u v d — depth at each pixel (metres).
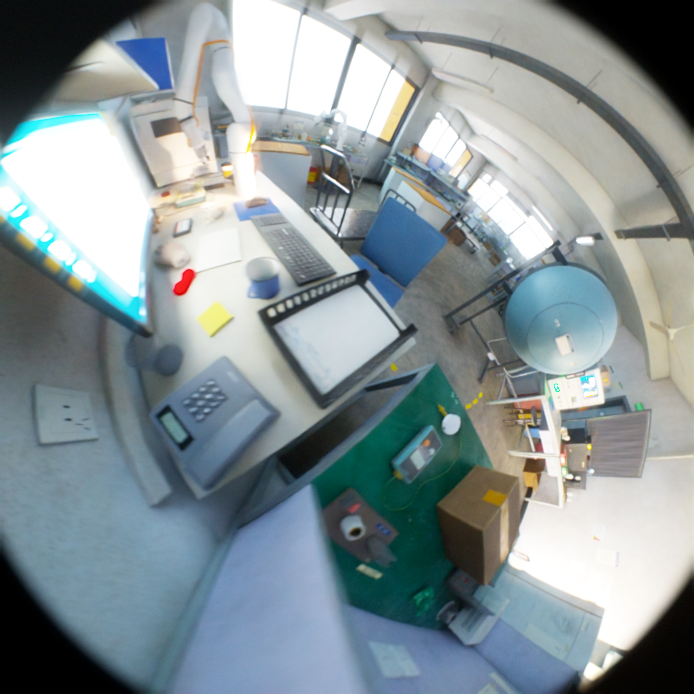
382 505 0.292
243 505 0.270
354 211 1.548
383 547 0.210
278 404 0.311
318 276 0.433
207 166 0.415
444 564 0.252
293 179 1.155
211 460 0.164
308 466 0.872
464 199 2.372
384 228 0.765
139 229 0.142
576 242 1.756
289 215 0.518
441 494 0.345
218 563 0.090
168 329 0.255
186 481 0.180
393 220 0.706
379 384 0.816
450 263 2.622
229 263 0.363
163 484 0.125
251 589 0.056
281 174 1.055
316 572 0.075
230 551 0.118
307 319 0.389
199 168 0.394
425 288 1.912
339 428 1.025
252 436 0.241
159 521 0.082
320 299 0.425
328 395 0.351
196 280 0.314
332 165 1.713
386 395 1.224
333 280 0.393
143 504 0.078
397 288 0.994
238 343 0.318
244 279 0.369
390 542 0.248
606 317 0.341
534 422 1.320
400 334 0.481
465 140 2.225
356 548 0.224
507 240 4.682
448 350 1.669
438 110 1.271
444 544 0.280
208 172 0.451
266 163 0.886
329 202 1.983
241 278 0.366
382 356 0.428
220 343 0.301
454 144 2.394
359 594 0.169
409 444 0.359
